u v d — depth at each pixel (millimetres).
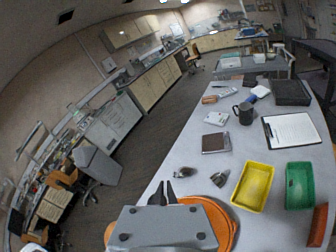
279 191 308
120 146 2512
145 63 3005
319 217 118
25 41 603
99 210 1477
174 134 2036
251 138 530
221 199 407
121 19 2460
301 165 291
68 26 1273
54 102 1700
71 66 1850
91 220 1367
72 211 1635
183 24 4644
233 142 567
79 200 1802
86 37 1925
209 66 3634
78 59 1933
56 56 1531
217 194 430
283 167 356
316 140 312
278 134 458
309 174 249
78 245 1018
